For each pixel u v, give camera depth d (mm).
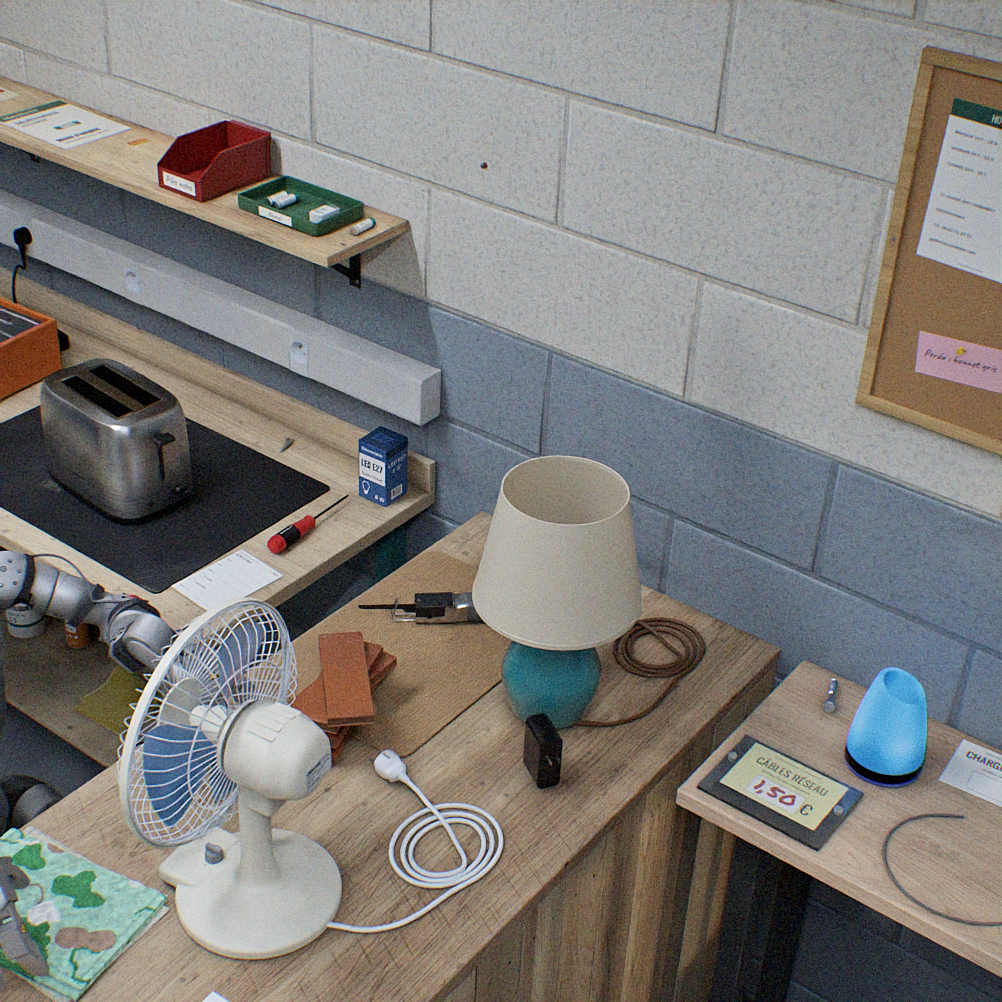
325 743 1823
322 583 3151
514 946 2031
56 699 3366
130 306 3163
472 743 2255
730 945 2368
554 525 2048
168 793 1805
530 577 2086
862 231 2085
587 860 2132
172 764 1805
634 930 2393
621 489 2165
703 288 2285
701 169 2199
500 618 2135
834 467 2274
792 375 2248
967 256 1995
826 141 2062
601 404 2496
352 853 2065
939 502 2189
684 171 2217
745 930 2334
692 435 2408
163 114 2856
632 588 2150
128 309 3171
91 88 2951
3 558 2196
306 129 2647
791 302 2199
